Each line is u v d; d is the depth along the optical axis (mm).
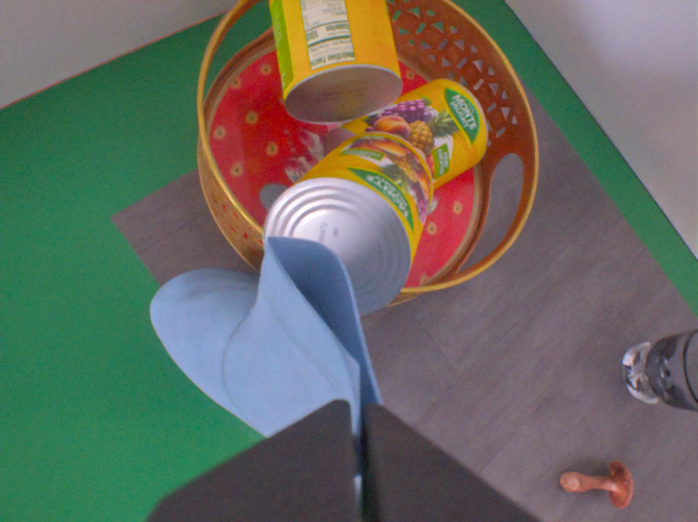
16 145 327
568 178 477
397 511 65
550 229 454
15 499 280
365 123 326
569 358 426
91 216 332
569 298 442
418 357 381
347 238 230
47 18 291
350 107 319
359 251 232
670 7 398
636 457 424
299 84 276
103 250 329
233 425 328
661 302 477
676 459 437
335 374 125
